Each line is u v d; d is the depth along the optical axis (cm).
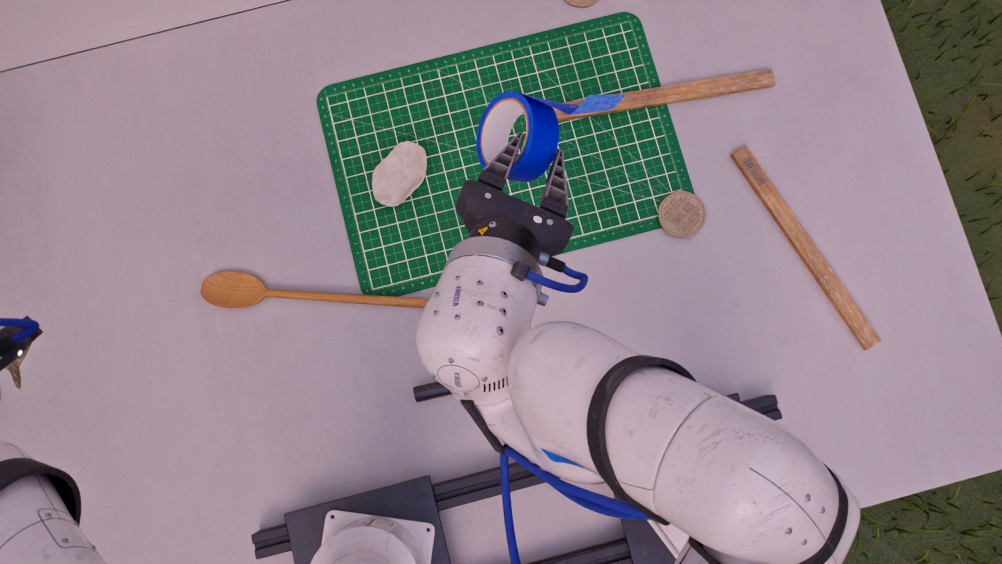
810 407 96.5
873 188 100.6
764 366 97.3
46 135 102.5
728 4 104.6
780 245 99.6
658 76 103.2
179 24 104.1
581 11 104.6
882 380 96.9
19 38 97.8
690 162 101.3
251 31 104.5
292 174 101.5
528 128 69.5
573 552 93.0
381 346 98.0
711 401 42.9
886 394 96.6
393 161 100.4
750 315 98.2
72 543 42.8
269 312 98.7
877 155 101.3
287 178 101.4
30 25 95.8
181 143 102.2
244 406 96.9
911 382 96.8
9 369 69.4
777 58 103.4
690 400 43.1
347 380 97.4
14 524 41.9
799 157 101.3
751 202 100.5
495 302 54.3
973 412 96.2
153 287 99.3
